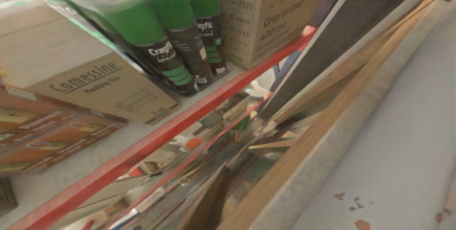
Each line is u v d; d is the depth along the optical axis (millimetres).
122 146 286
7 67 127
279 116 900
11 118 165
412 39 147
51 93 137
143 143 289
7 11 188
